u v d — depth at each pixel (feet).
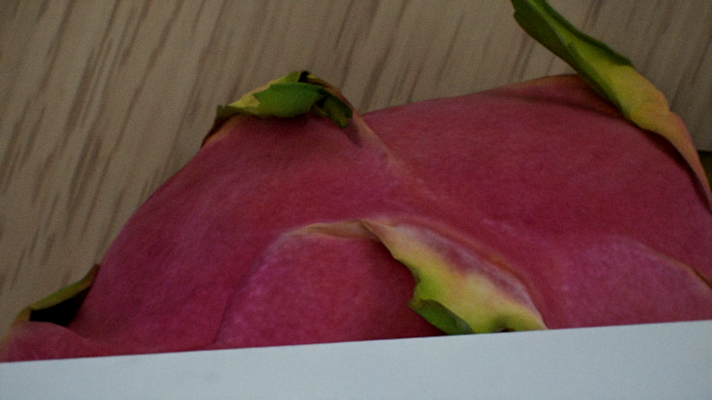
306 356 0.255
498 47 0.686
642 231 0.499
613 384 0.231
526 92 0.586
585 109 0.567
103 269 0.504
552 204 0.489
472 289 0.441
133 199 0.661
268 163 0.496
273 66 0.664
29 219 0.652
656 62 0.705
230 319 0.435
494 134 0.520
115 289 0.478
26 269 0.656
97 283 0.499
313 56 0.667
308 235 0.452
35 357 0.458
